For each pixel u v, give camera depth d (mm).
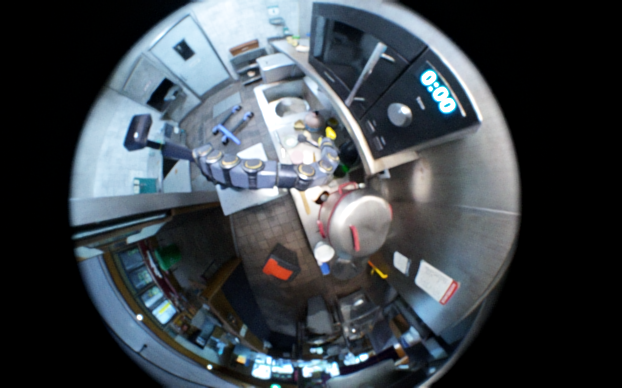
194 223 1647
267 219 1609
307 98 823
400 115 80
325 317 1125
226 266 1362
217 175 212
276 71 497
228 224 1629
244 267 1699
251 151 697
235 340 622
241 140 1504
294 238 1629
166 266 1106
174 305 1167
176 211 557
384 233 419
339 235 425
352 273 831
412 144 98
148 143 86
